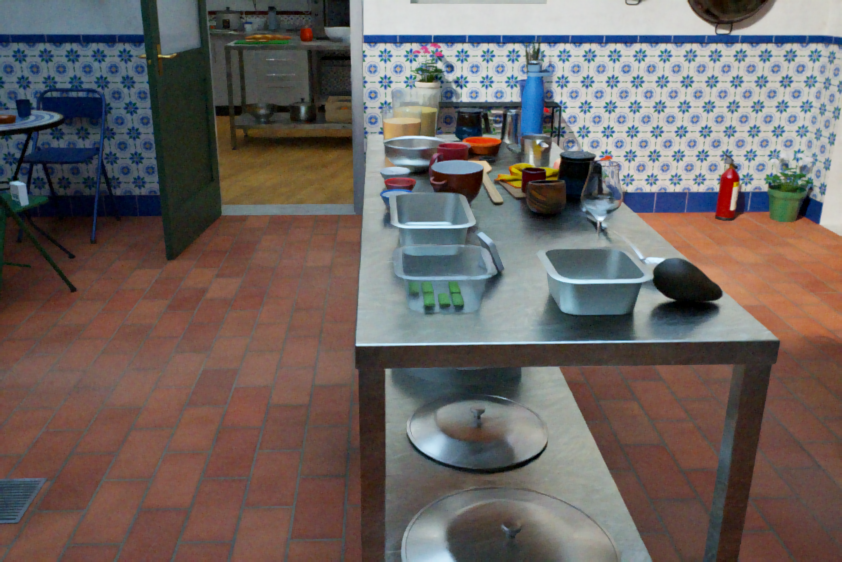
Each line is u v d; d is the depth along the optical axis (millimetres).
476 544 1663
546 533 1697
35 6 4481
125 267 4005
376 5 4541
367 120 4747
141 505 2174
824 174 4694
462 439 2063
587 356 1157
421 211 1712
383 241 1600
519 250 1548
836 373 2927
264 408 2674
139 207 4873
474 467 1985
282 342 3169
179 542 2030
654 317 1236
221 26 8550
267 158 6538
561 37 4618
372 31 4588
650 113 4790
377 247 1563
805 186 4903
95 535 2055
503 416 2167
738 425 1209
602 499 1877
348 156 6623
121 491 2234
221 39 8328
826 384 2846
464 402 2243
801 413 2652
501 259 1497
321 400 2727
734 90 4762
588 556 1647
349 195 5392
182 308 3499
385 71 4655
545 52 4650
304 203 5191
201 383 2841
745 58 4701
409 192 1838
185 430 2541
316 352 3083
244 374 2907
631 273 1289
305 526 2091
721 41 4656
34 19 4504
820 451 2436
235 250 4267
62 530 2073
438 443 2066
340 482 2277
